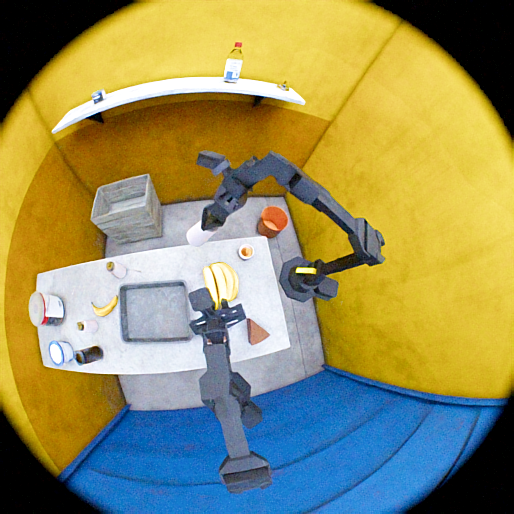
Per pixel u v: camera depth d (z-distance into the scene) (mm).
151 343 530
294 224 1867
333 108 822
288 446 590
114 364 497
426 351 549
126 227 1186
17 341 210
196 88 478
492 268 217
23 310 306
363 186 902
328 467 357
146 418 912
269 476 164
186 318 628
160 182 1297
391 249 798
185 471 408
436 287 528
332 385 1158
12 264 258
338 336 1346
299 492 254
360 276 1072
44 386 276
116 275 558
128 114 592
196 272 689
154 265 654
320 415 805
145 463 396
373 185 824
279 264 1736
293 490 272
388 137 596
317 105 809
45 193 474
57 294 480
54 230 615
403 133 496
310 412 882
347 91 654
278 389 1374
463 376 274
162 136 865
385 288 867
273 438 686
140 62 309
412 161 522
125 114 582
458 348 356
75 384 532
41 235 490
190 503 194
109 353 504
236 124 936
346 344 1242
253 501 234
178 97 625
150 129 772
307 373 1495
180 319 622
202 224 368
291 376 1456
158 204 1433
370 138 715
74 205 820
